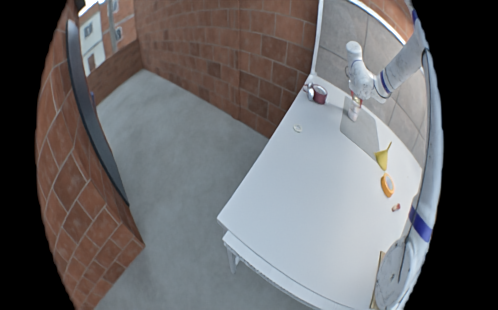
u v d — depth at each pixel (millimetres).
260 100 1857
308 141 658
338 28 831
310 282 312
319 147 635
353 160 583
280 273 345
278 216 451
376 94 462
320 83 1085
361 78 461
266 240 406
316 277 317
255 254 384
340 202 460
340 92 1034
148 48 3377
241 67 1806
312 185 516
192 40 2127
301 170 559
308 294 292
